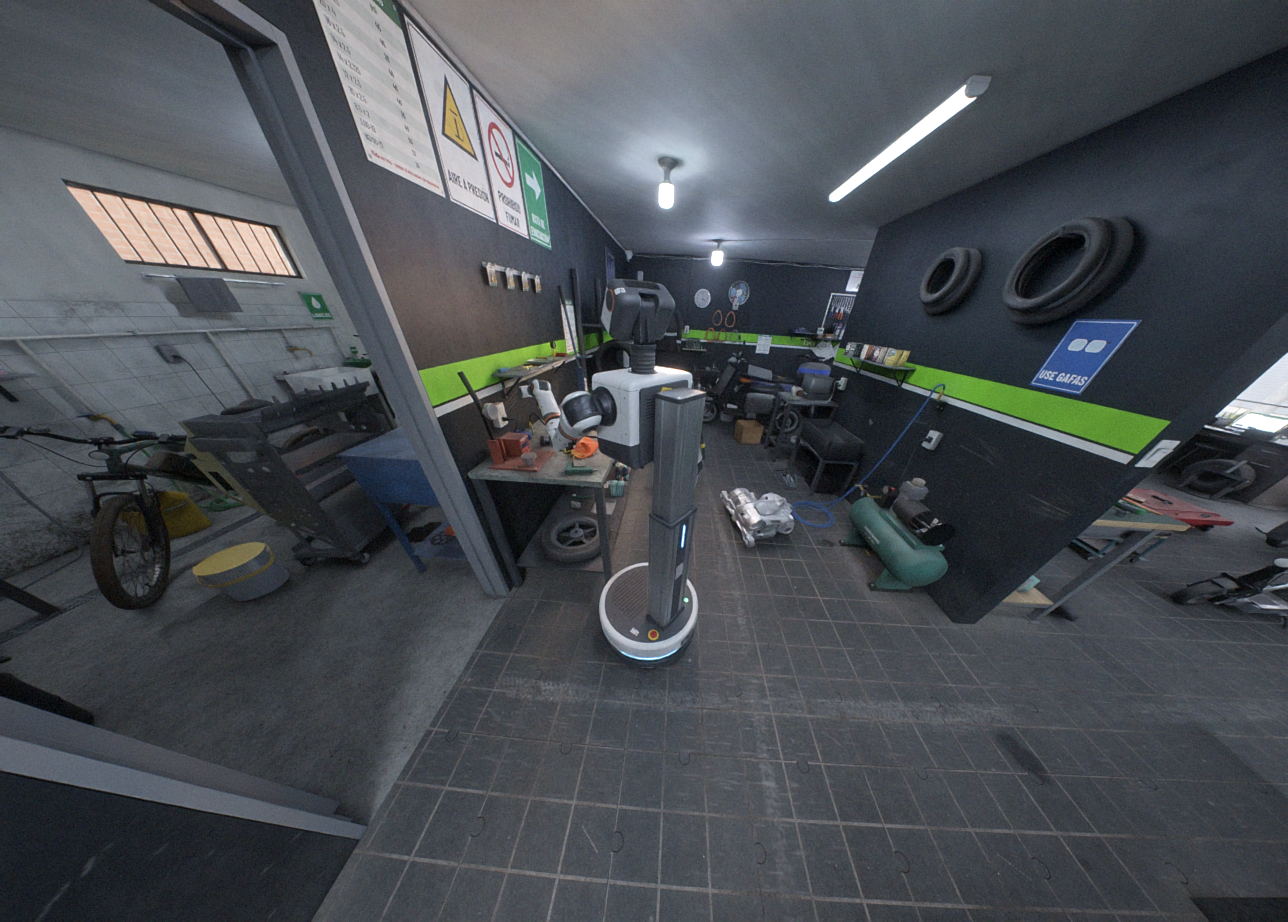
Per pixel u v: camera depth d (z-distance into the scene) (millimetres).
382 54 779
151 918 488
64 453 1706
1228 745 1178
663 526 971
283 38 584
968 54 895
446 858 856
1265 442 3079
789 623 1635
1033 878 866
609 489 2452
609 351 2919
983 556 1536
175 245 2078
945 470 1798
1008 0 735
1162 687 1384
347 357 3297
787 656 1470
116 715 1082
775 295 4573
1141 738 1196
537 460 1398
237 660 1290
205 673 1234
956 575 1678
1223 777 1086
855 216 2348
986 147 1341
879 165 1490
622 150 1600
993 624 1674
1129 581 2023
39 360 1592
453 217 1090
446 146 1023
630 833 926
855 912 808
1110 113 1068
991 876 869
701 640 1527
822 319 4722
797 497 2821
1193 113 924
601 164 1767
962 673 1421
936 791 1041
